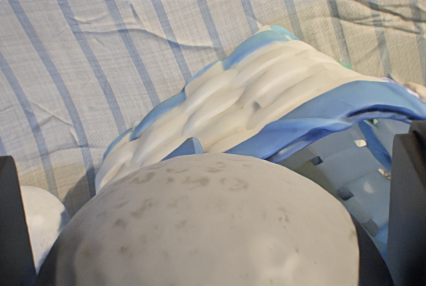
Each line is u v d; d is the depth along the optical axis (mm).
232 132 274
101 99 353
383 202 412
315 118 243
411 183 83
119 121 361
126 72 347
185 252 75
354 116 244
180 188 81
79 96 350
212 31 343
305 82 271
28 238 96
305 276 75
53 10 325
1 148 359
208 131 284
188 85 337
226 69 324
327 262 77
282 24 346
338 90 251
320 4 344
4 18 323
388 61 367
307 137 245
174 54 346
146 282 74
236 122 278
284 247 76
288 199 81
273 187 82
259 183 82
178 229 77
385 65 368
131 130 347
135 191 83
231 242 75
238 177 82
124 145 333
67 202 383
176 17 336
